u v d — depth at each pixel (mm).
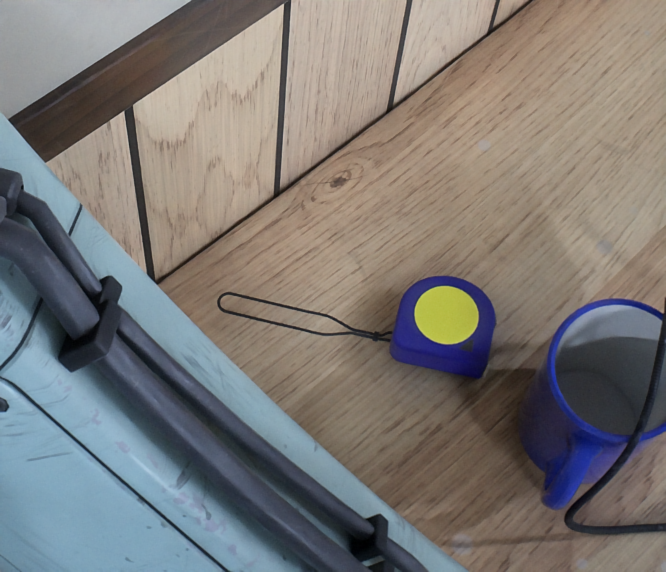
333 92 711
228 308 702
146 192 634
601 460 581
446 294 679
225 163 674
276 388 670
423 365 668
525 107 784
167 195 651
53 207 222
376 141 771
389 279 711
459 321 667
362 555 234
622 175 750
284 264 719
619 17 828
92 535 213
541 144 766
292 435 243
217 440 210
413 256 720
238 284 711
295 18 619
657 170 751
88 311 200
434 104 787
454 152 764
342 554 218
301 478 228
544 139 768
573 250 718
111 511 209
